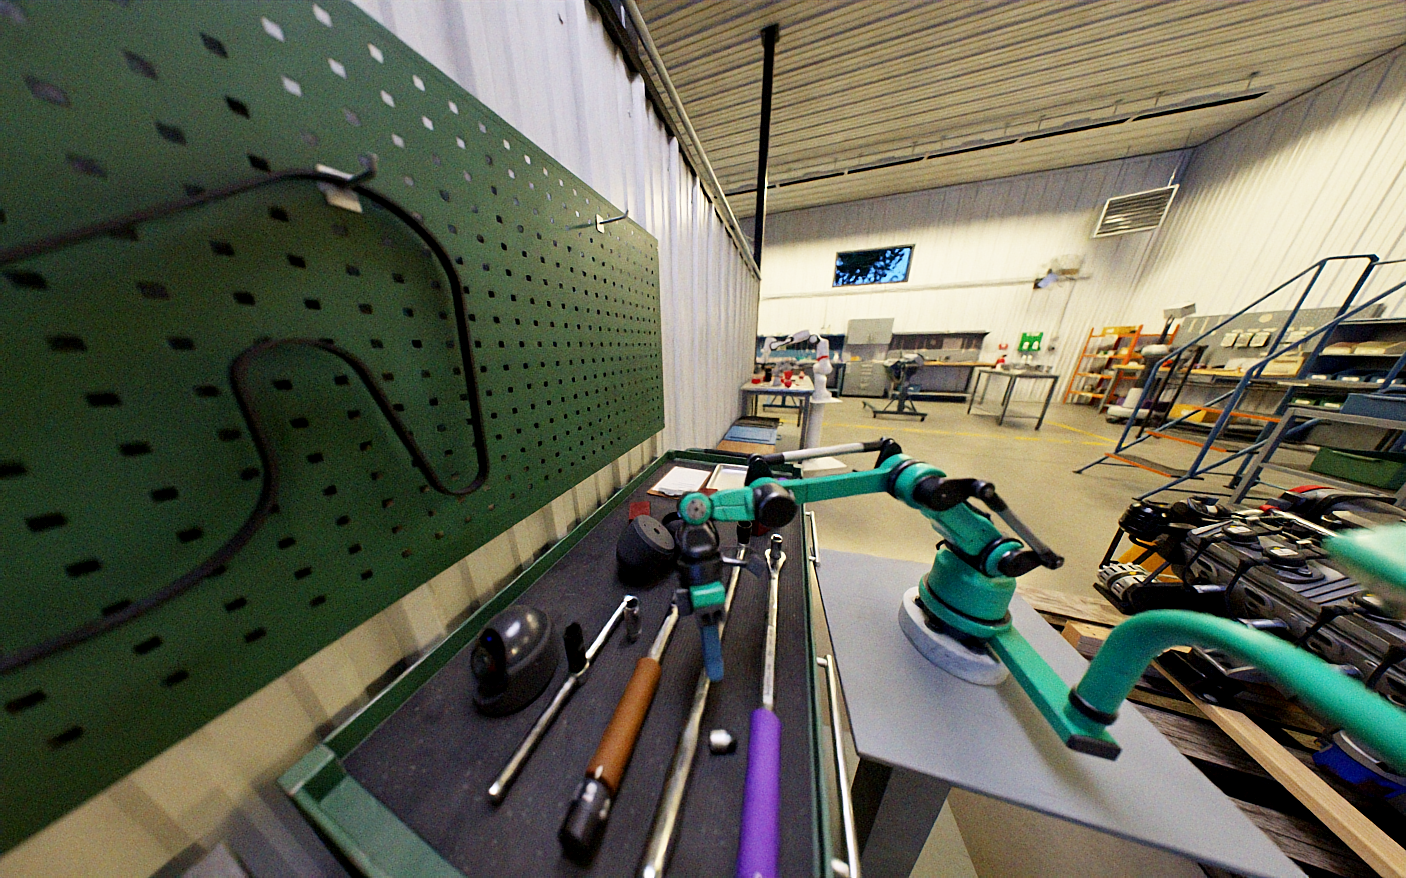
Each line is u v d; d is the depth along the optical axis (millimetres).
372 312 315
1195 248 4591
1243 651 206
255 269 244
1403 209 3030
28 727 183
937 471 351
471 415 407
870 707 403
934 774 340
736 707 345
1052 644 485
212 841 270
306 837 332
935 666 454
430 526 386
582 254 664
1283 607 732
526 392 508
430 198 353
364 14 289
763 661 375
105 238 191
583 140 622
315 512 288
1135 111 3974
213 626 241
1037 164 5137
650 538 501
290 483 272
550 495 584
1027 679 363
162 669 222
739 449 1879
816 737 297
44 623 184
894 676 441
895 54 3164
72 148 180
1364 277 2028
